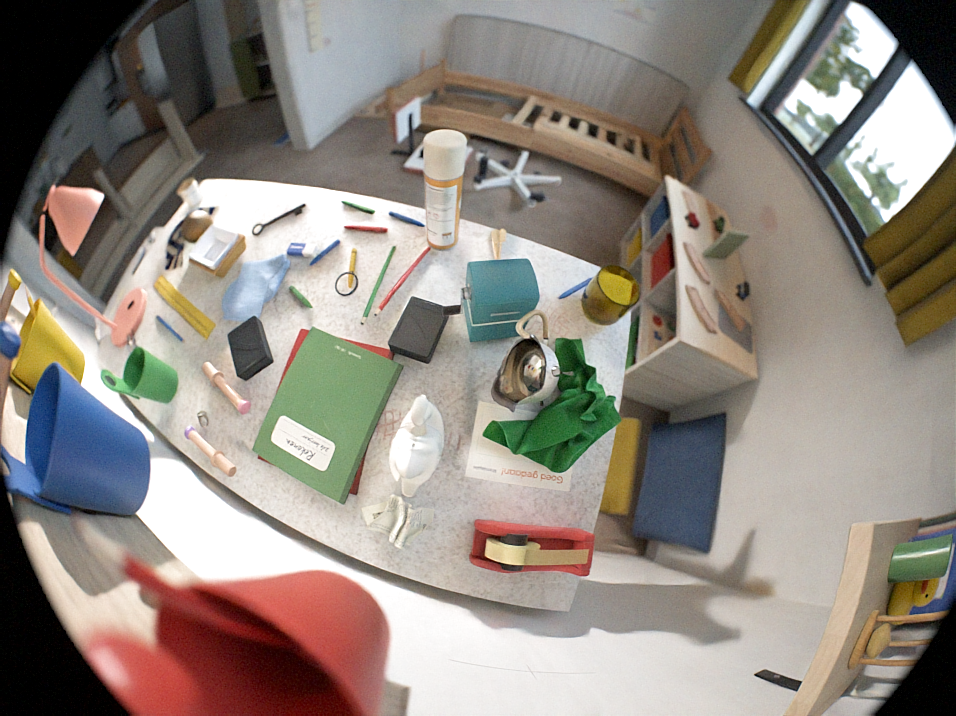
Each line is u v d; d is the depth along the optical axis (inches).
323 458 13.84
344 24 38.07
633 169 59.15
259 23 38.83
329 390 15.08
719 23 30.74
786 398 25.56
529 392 16.93
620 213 65.66
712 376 34.15
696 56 44.50
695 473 34.05
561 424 15.79
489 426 15.97
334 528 12.97
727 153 44.11
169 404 12.57
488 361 17.52
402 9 48.65
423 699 4.92
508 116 72.32
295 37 29.70
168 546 4.98
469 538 14.07
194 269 15.98
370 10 40.55
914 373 8.81
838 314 19.41
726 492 30.34
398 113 47.01
